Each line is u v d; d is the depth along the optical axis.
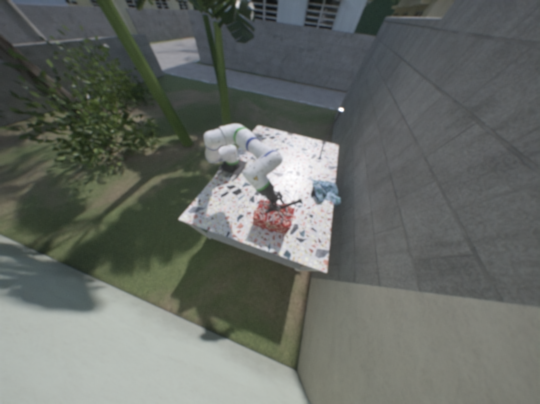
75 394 0.509
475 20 0.717
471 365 0.362
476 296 0.394
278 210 0.813
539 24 0.473
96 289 1.231
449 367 0.395
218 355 0.991
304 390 0.970
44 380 0.515
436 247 0.528
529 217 0.358
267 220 0.939
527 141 0.406
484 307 0.375
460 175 0.536
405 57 1.289
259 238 1.036
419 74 1.001
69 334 0.727
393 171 0.901
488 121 0.513
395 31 1.789
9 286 0.893
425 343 0.461
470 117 0.576
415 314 0.516
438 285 0.483
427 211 0.607
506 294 0.350
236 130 0.798
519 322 0.321
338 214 1.468
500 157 0.448
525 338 0.308
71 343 0.685
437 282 0.488
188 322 1.266
